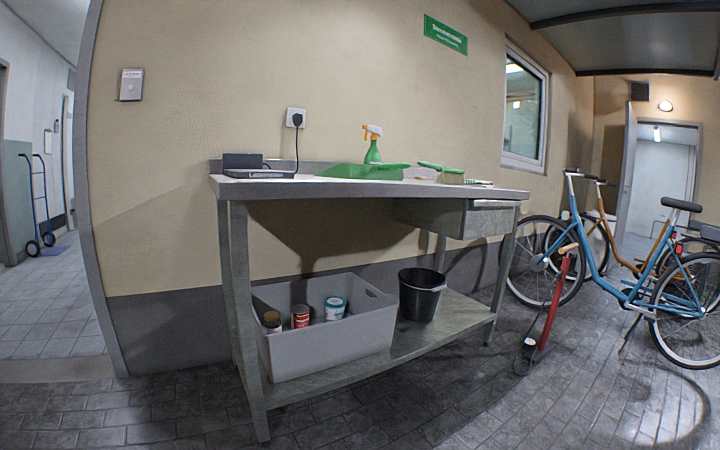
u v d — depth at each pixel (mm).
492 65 1680
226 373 1090
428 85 1423
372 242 1459
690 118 1899
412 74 1353
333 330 870
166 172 896
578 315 1663
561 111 2431
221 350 1152
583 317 1628
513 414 901
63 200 2883
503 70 1757
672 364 946
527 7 1649
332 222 1311
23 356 777
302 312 1070
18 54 1309
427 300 1197
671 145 4339
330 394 1041
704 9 619
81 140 693
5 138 1429
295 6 970
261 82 996
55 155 2577
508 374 1145
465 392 1052
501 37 1683
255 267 1163
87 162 730
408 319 1253
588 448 659
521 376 1121
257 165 998
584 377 1043
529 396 986
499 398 998
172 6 736
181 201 948
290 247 1228
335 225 1323
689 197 4052
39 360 808
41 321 1082
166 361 1022
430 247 1706
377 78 1254
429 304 1208
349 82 1187
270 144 1079
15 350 783
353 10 1101
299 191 612
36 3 1077
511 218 1181
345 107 1208
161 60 782
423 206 1180
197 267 1031
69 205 2979
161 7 716
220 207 952
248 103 993
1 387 549
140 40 718
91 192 760
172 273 981
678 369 890
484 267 2113
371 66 1222
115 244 843
